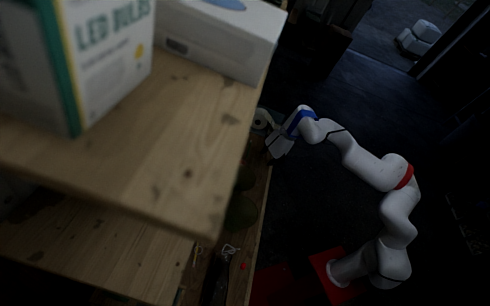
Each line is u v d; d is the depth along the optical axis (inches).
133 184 7.69
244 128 10.87
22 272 21.12
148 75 11.25
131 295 16.68
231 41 11.74
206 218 7.69
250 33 11.26
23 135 7.66
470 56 196.78
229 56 12.28
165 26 12.08
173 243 19.60
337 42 148.65
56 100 6.87
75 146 7.93
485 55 178.40
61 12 5.64
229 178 8.92
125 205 7.24
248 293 35.54
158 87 10.93
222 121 10.74
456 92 203.60
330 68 160.34
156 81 11.15
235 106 11.68
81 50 6.69
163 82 11.25
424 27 239.15
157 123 9.58
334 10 195.31
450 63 200.47
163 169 8.35
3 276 18.98
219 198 8.28
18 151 7.30
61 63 6.24
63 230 17.94
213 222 7.68
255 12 13.09
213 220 7.72
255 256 39.29
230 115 11.15
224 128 10.50
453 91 203.10
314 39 193.40
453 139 144.88
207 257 37.03
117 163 7.99
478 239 91.19
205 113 10.75
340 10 194.31
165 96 10.69
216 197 8.27
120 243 18.48
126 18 7.96
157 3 11.44
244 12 12.63
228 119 10.94
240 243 39.92
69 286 30.20
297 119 35.08
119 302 27.15
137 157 8.35
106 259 17.57
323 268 46.52
